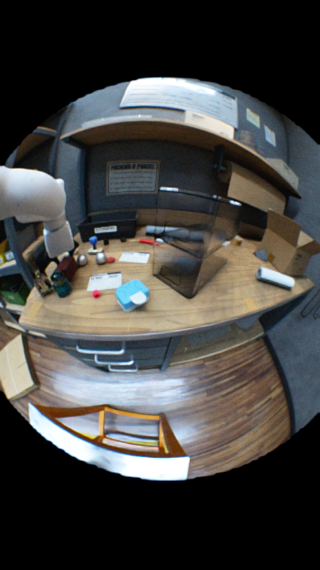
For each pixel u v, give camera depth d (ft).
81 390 1.890
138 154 1.530
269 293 1.250
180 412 1.921
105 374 2.500
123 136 1.053
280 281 1.295
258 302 1.122
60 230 0.816
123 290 0.927
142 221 2.455
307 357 1.485
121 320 0.861
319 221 1.263
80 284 1.070
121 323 0.843
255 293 1.228
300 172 1.116
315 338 1.432
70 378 2.037
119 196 2.046
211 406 2.016
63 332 0.690
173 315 0.950
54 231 0.773
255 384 2.330
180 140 1.313
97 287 1.067
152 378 2.662
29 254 0.590
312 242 0.977
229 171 1.468
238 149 1.088
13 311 1.404
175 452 0.251
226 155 1.572
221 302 1.092
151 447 0.800
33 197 0.243
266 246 2.023
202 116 0.634
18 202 0.169
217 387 2.470
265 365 2.788
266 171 1.457
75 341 0.987
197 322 0.917
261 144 1.203
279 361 2.574
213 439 1.066
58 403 1.175
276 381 2.171
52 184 0.333
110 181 1.777
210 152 1.617
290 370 1.949
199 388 2.484
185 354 2.868
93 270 1.252
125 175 1.773
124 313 0.911
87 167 1.420
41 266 2.445
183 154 1.647
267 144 1.131
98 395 1.954
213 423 1.554
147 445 0.864
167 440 0.498
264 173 1.638
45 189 0.295
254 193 1.696
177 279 1.278
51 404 0.985
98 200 1.976
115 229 1.757
